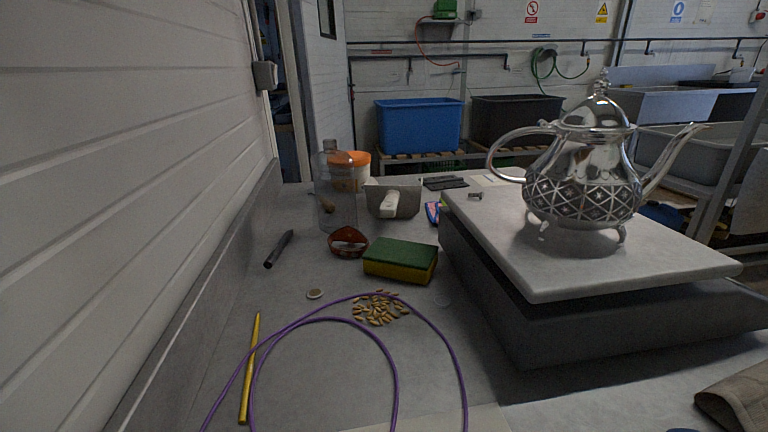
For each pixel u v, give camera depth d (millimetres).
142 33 335
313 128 1890
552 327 326
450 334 418
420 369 371
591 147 355
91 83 257
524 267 347
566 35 3479
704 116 3431
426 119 3006
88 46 258
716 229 1951
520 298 351
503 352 390
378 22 3130
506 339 369
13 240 186
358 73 3282
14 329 182
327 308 468
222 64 573
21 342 185
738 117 3685
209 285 402
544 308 336
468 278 470
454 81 3474
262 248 627
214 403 339
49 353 201
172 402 300
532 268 345
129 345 273
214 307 410
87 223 242
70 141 232
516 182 411
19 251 189
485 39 3356
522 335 333
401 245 555
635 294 353
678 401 330
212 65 524
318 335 421
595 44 3571
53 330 205
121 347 265
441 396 341
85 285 233
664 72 3745
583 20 3446
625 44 3567
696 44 3770
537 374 362
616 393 340
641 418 315
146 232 310
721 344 395
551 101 3136
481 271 422
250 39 797
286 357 390
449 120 3047
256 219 643
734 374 340
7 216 184
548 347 337
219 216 498
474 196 525
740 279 1915
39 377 193
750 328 386
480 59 3428
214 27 550
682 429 270
